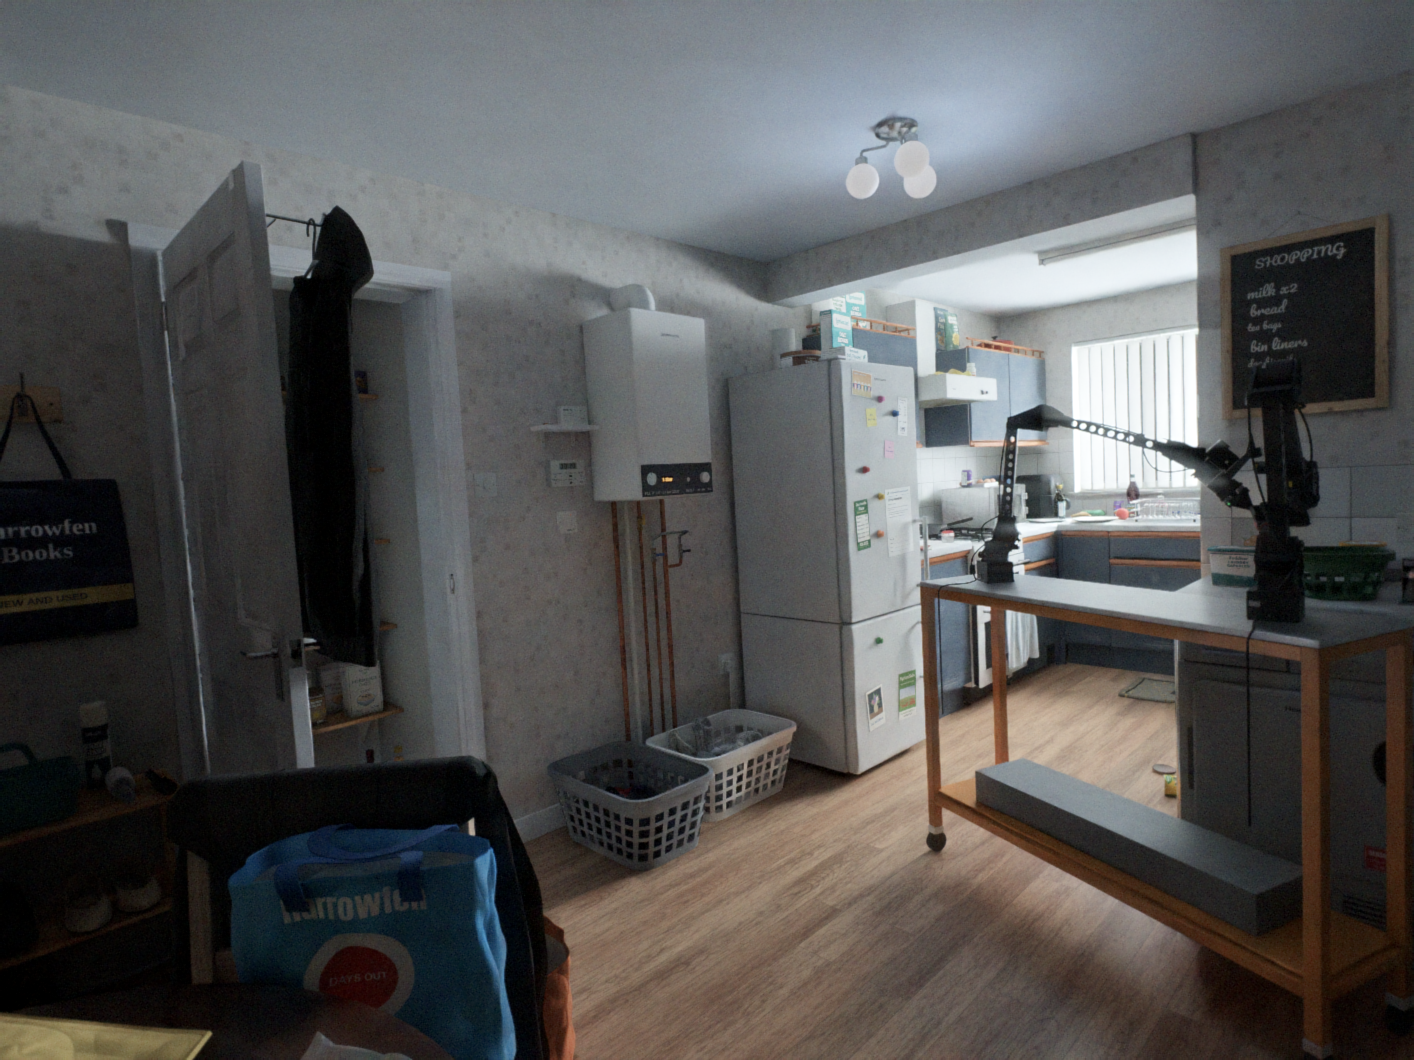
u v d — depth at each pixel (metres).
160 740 2.142
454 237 2.736
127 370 2.086
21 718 1.940
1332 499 2.431
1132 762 3.383
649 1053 1.820
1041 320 5.530
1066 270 4.401
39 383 1.960
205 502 2.022
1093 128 2.517
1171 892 1.957
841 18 1.827
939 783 2.679
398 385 3.118
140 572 2.108
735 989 2.030
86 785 2.030
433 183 2.669
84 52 1.797
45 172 1.966
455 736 2.809
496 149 2.429
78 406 2.014
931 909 2.347
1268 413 1.700
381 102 2.100
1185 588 2.429
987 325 5.596
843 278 3.583
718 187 2.850
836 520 3.285
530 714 2.963
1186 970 2.007
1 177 1.908
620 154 2.517
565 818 2.941
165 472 2.133
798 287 3.766
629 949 2.229
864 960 2.121
